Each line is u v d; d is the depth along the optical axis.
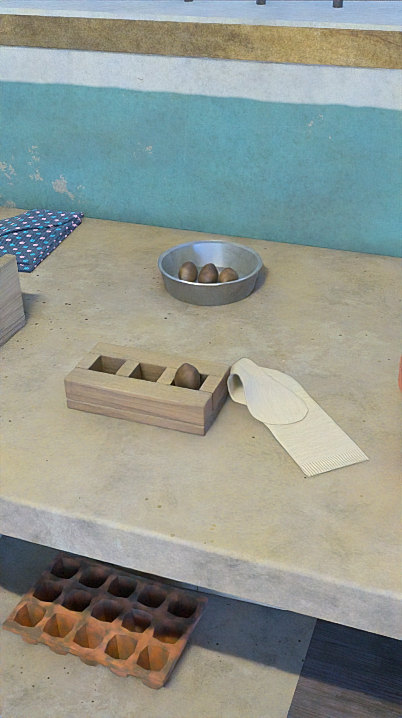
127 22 1.113
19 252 1.157
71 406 0.837
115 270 1.120
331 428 0.800
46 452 0.779
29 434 0.804
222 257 1.114
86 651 1.216
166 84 1.140
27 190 1.307
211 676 1.234
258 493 0.725
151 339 0.959
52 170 1.272
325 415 0.819
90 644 1.277
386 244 1.146
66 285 1.083
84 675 1.239
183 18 1.086
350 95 1.062
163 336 0.964
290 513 0.702
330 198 1.140
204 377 0.830
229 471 0.751
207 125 1.149
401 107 1.047
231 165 1.166
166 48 1.110
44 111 1.226
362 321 0.988
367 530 0.683
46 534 0.731
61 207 1.300
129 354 0.861
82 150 1.237
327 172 1.123
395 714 1.175
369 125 1.072
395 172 1.091
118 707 1.192
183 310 1.019
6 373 0.900
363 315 1.001
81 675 1.239
